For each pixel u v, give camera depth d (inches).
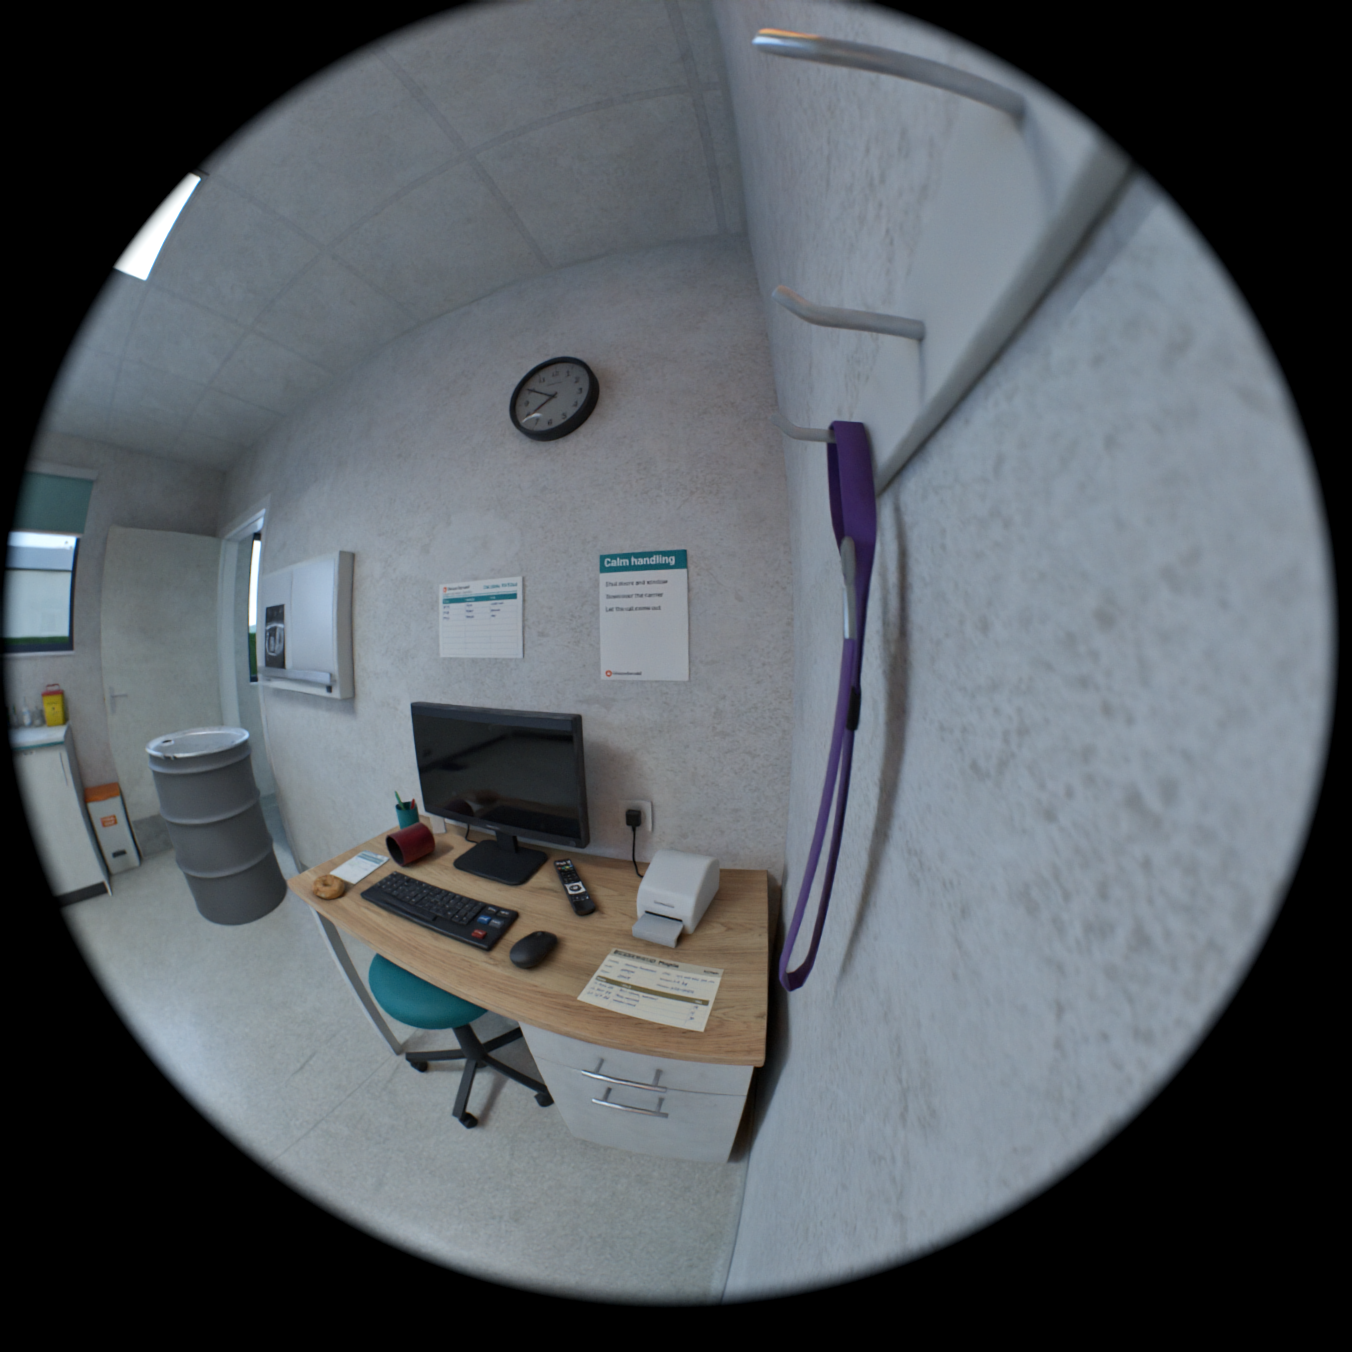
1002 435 3.74
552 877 33.27
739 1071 14.35
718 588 35.24
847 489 8.08
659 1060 15.32
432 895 26.36
